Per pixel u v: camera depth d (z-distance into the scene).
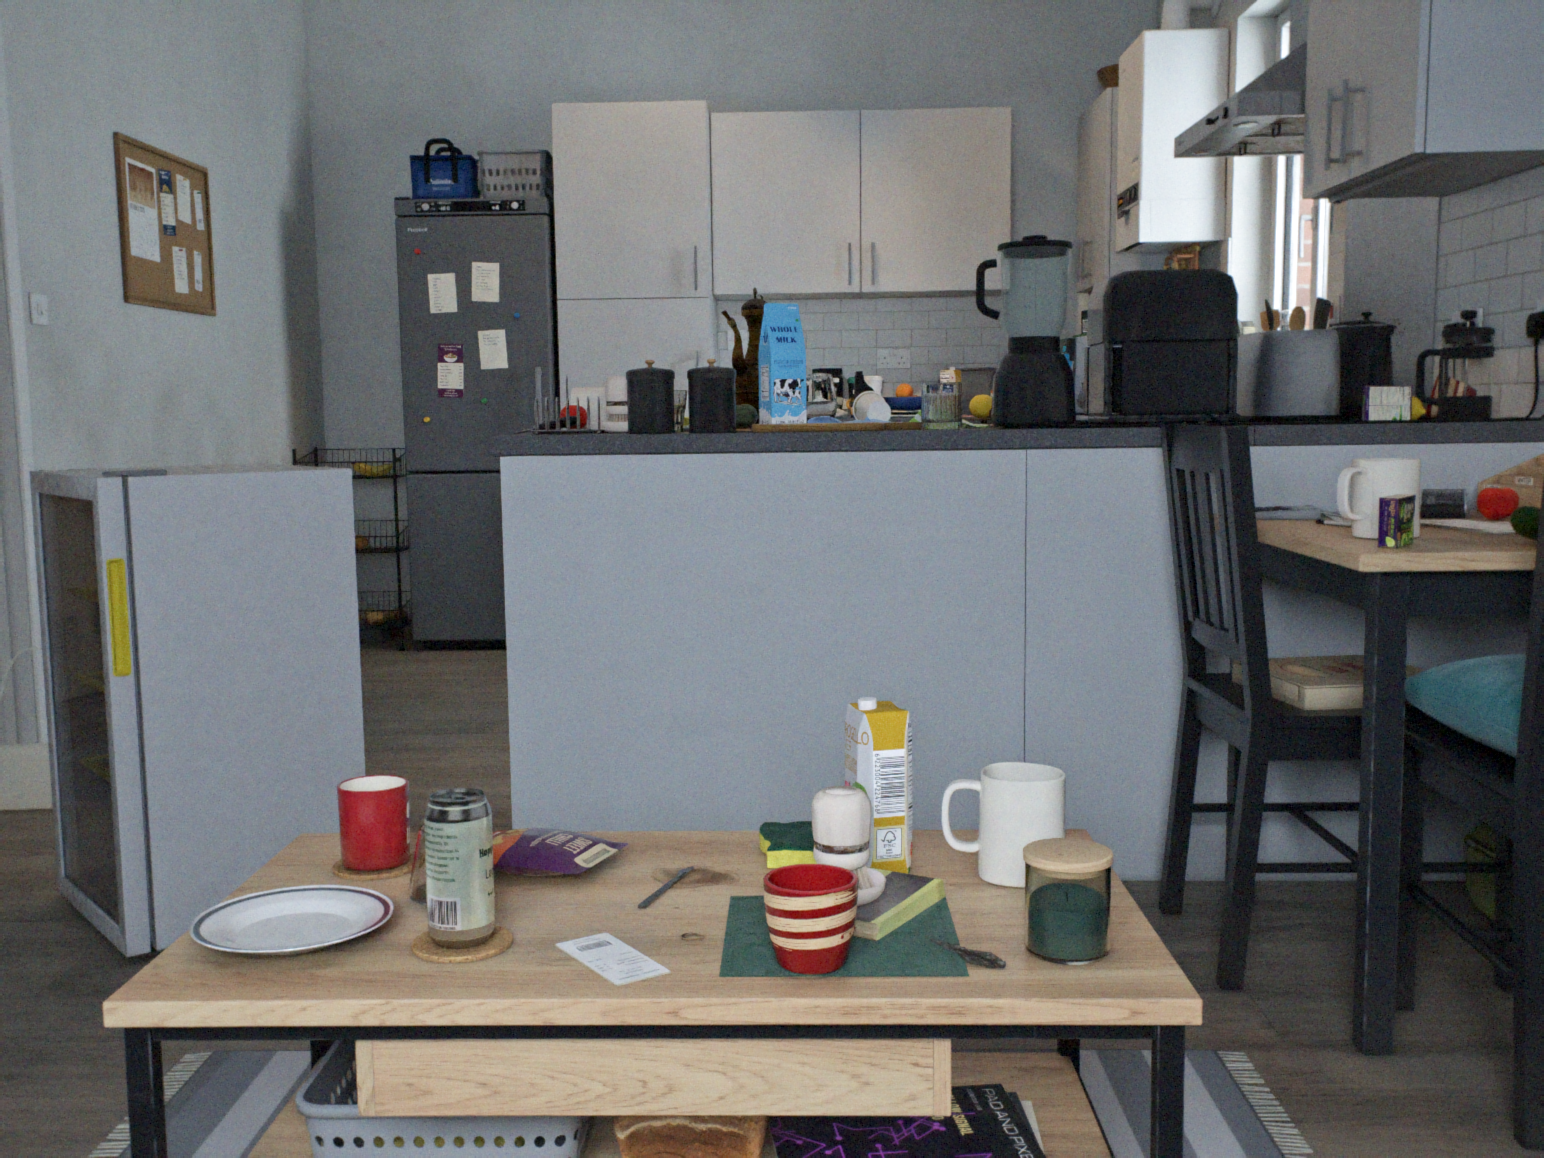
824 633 3.004
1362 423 2.939
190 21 5.203
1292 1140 1.968
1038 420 2.975
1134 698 3.000
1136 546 2.965
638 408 3.017
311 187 6.462
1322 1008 2.399
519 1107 1.419
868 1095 1.407
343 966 1.465
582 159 5.865
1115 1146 1.950
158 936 2.685
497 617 6.043
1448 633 2.966
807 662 3.012
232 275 5.550
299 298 6.287
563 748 3.047
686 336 5.931
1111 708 3.004
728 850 1.827
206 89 5.333
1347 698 2.472
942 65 6.345
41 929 2.855
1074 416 3.022
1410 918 2.367
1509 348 3.195
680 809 3.054
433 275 5.893
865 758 1.688
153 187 4.861
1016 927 1.546
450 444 5.969
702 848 1.837
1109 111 5.716
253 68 5.795
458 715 4.794
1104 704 3.003
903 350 6.468
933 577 2.984
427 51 6.403
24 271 4.068
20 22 4.070
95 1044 2.329
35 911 2.959
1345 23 3.242
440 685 5.325
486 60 6.399
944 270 6.117
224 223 5.480
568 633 3.019
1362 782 2.210
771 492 2.974
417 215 5.885
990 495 2.962
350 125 6.448
